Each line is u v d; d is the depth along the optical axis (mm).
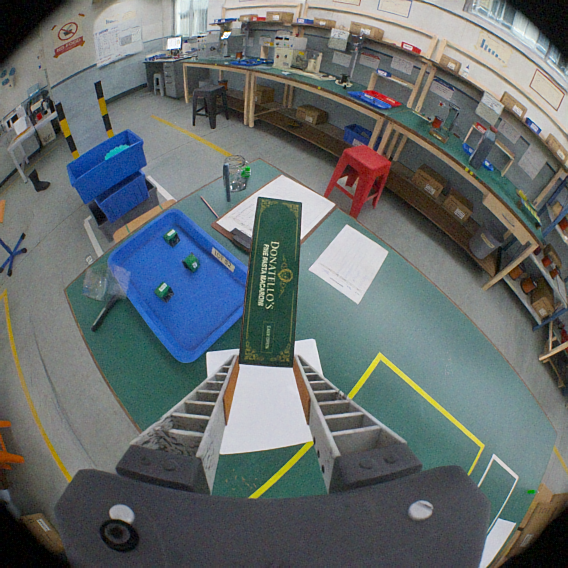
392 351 521
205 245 586
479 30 563
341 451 71
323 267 609
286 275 175
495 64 730
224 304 530
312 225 670
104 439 845
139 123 2397
